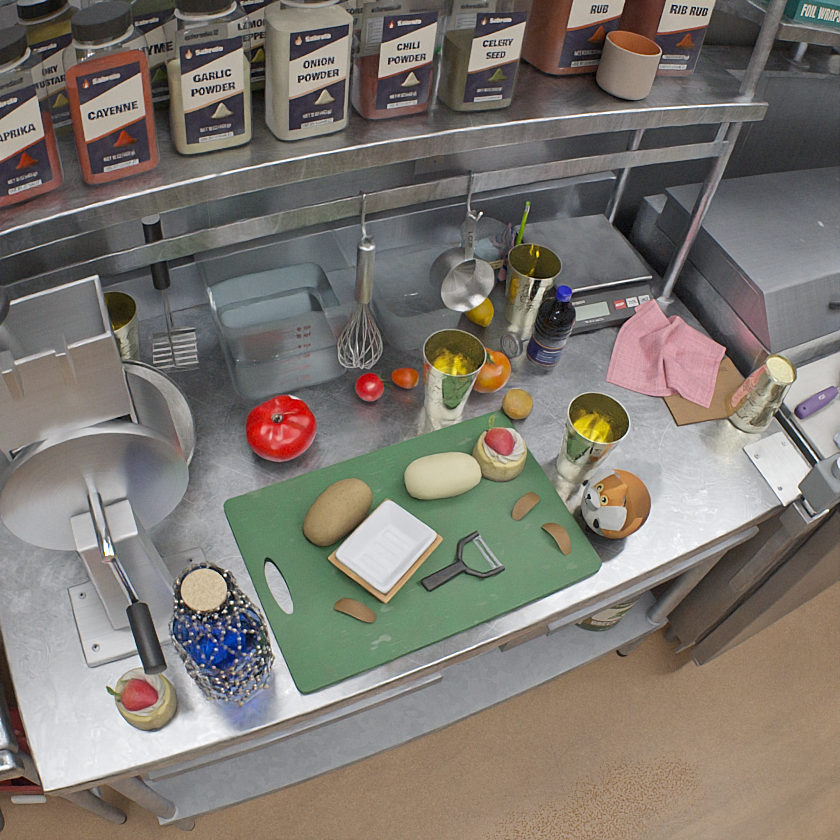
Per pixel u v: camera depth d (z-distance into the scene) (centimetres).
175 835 154.6
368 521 102.5
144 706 84.4
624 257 140.8
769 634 200.5
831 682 191.9
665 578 114.8
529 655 166.5
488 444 111.4
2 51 59.6
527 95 96.6
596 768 175.0
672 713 185.0
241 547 103.6
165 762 86.5
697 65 111.7
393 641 97.9
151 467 79.3
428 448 116.7
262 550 103.7
